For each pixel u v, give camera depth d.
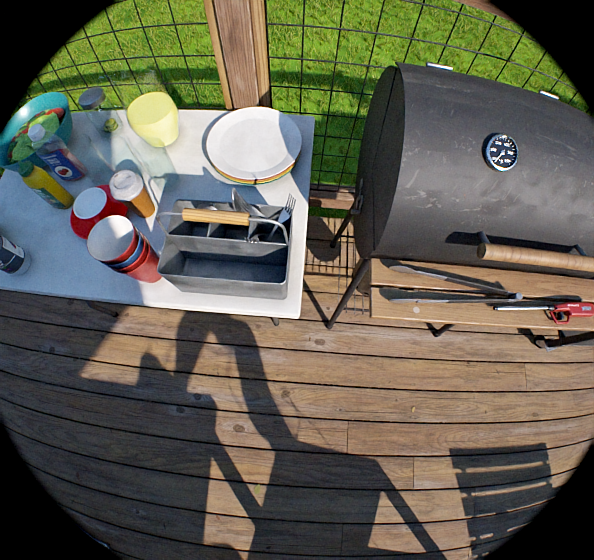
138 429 1.206
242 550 1.070
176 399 1.256
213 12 0.664
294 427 1.239
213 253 0.640
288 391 1.287
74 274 0.661
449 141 0.431
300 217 0.731
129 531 1.058
